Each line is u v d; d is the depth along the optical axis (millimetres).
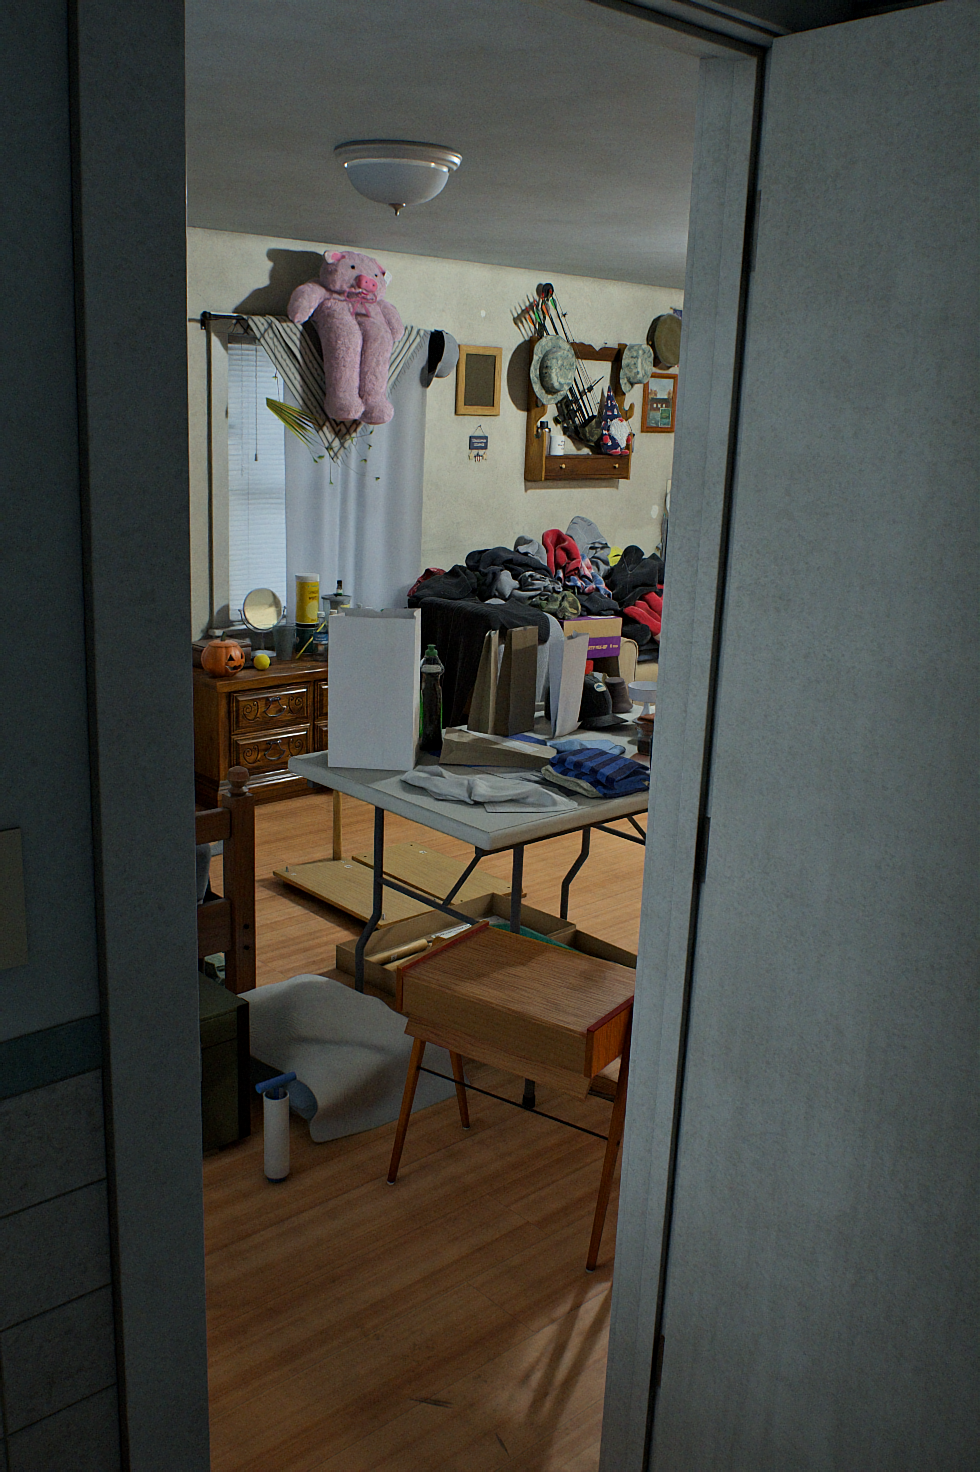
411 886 4494
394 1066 3133
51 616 1010
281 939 4073
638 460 7229
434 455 6253
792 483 1480
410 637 3203
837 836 1491
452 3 2068
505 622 5438
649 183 3722
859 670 1439
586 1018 2507
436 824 2945
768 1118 1627
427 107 2843
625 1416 1983
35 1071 1079
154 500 1030
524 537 6273
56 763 1038
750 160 1505
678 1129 1819
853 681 1447
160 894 1109
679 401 1649
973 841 1352
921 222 1311
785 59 1414
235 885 3445
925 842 1398
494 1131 3055
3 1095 1063
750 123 1496
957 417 1307
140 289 986
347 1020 3219
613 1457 2016
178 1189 1186
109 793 1057
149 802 1084
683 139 3076
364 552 5945
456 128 3059
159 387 1013
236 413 5530
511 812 2976
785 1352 1651
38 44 913
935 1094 1426
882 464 1383
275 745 5365
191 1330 1231
